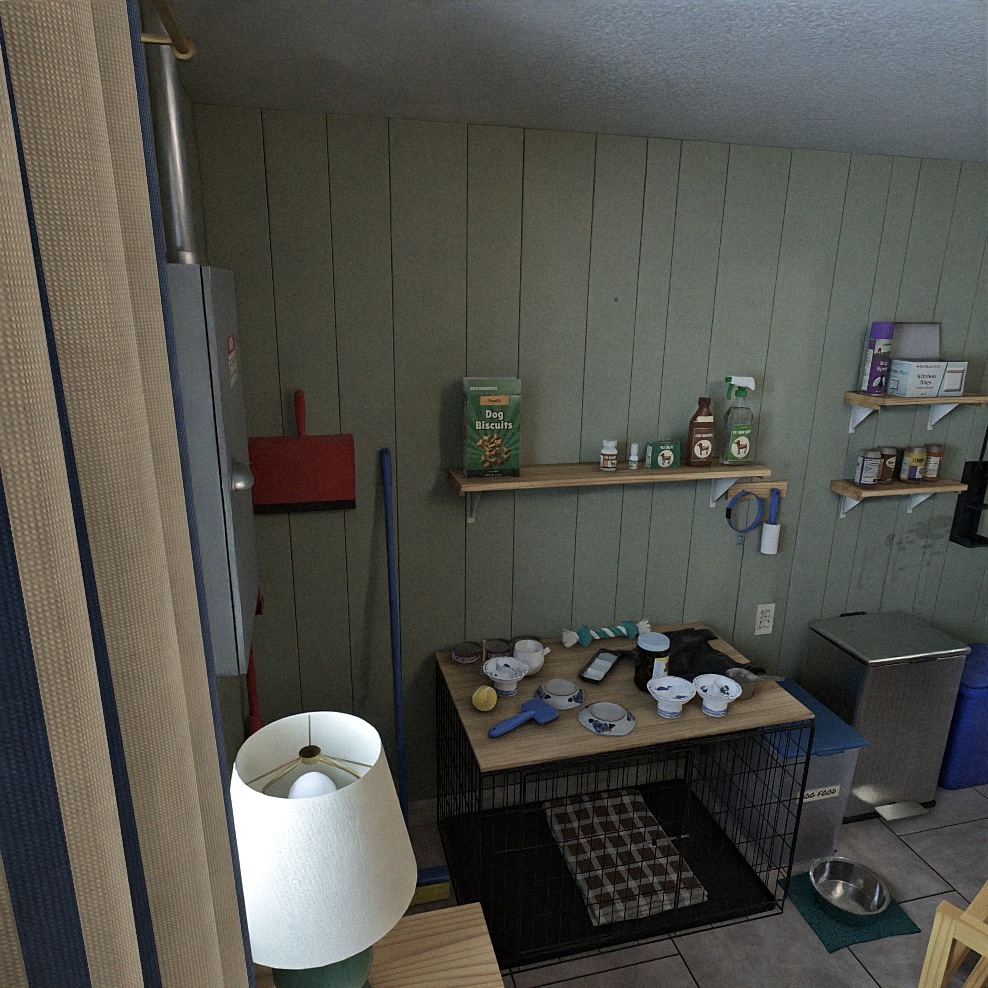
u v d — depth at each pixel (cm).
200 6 110.3
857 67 134.1
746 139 199.4
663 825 242.3
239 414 123.5
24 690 14.0
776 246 217.2
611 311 209.9
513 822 242.4
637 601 240.5
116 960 16.5
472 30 118.4
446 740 215.0
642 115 174.1
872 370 227.9
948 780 262.3
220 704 157.8
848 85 145.8
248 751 89.4
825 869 220.3
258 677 214.3
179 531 27.6
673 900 211.0
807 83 145.0
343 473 196.9
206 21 116.6
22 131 17.2
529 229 197.5
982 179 228.5
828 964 194.5
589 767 255.0
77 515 19.9
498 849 230.6
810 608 260.0
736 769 245.9
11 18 16.5
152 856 23.7
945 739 246.1
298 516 203.8
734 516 240.7
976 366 248.3
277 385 192.4
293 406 195.0
